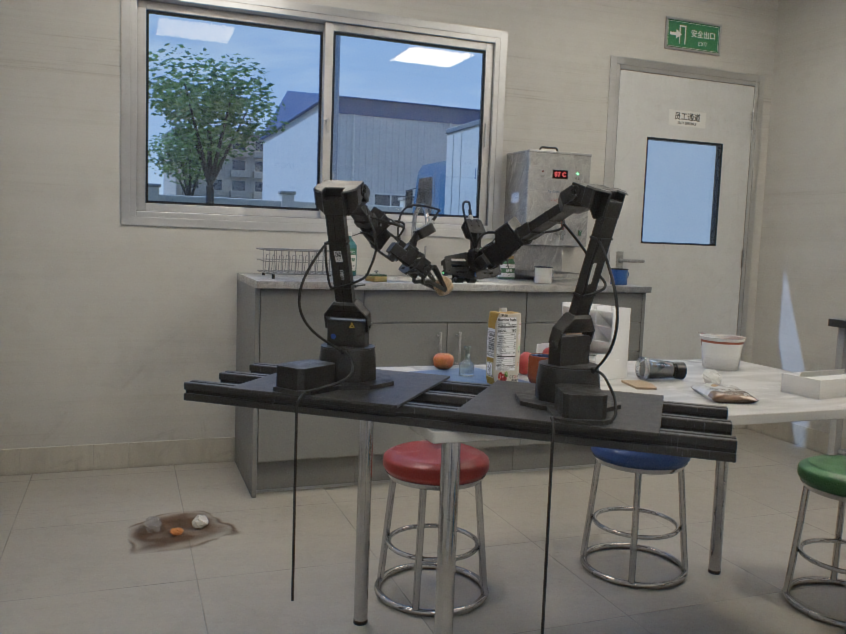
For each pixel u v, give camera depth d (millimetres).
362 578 2240
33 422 3494
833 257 4312
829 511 3398
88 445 3576
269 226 3762
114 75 3469
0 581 2449
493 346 2037
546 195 3977
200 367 3722
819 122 4400
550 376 1594
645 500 3455
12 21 3312
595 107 4320
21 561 2599
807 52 4479
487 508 3277
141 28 3543
